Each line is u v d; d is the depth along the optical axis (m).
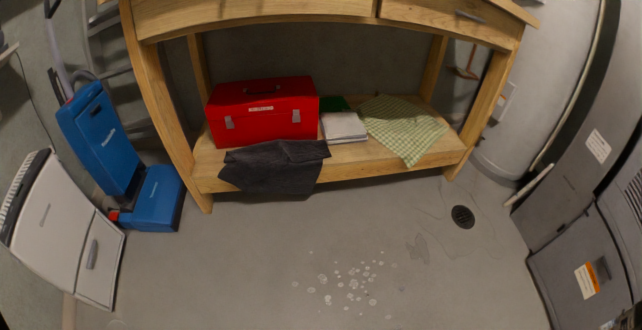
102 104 0.512
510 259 0.698
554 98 0.656
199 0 0.341
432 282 0.672
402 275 0.701
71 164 0.565
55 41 0.242
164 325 0.465
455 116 1.426
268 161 0.746
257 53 0.922
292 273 0.700
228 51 0.881
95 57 0.555
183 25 0.367
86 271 0.355
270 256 0.741
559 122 0.690
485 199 0.965
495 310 0.540
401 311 0.598
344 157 0.800
